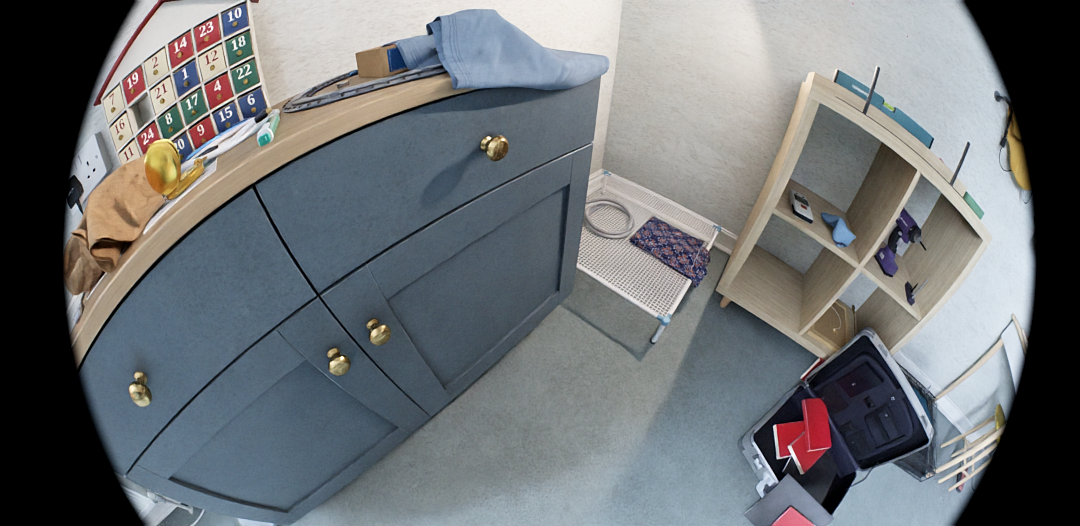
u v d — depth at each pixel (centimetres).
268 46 27.4
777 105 78.5
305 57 35.1
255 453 23.0
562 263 74.3
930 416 34.7
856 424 46.4
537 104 39.8
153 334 8.8
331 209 24.3
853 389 48.8
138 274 6.9
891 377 37.4
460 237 42.0
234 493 18.3
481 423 71.5
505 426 71.5
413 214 33.4
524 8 66.7
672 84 103.6
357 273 30.4
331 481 39.3
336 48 39.2
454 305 49.8
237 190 14.8
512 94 35.3
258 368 21.9
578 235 73.4
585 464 64.4
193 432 12.7
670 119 113.6
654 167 132.5
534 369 84.6
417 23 49.2
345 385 35.3
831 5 40.5
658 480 60.1
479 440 68.0
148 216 9.2
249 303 19.4
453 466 61.8
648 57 103.0
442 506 53.3
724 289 92.7
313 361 29.0
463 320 54.1
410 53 31.4
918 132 30.6
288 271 22.6
